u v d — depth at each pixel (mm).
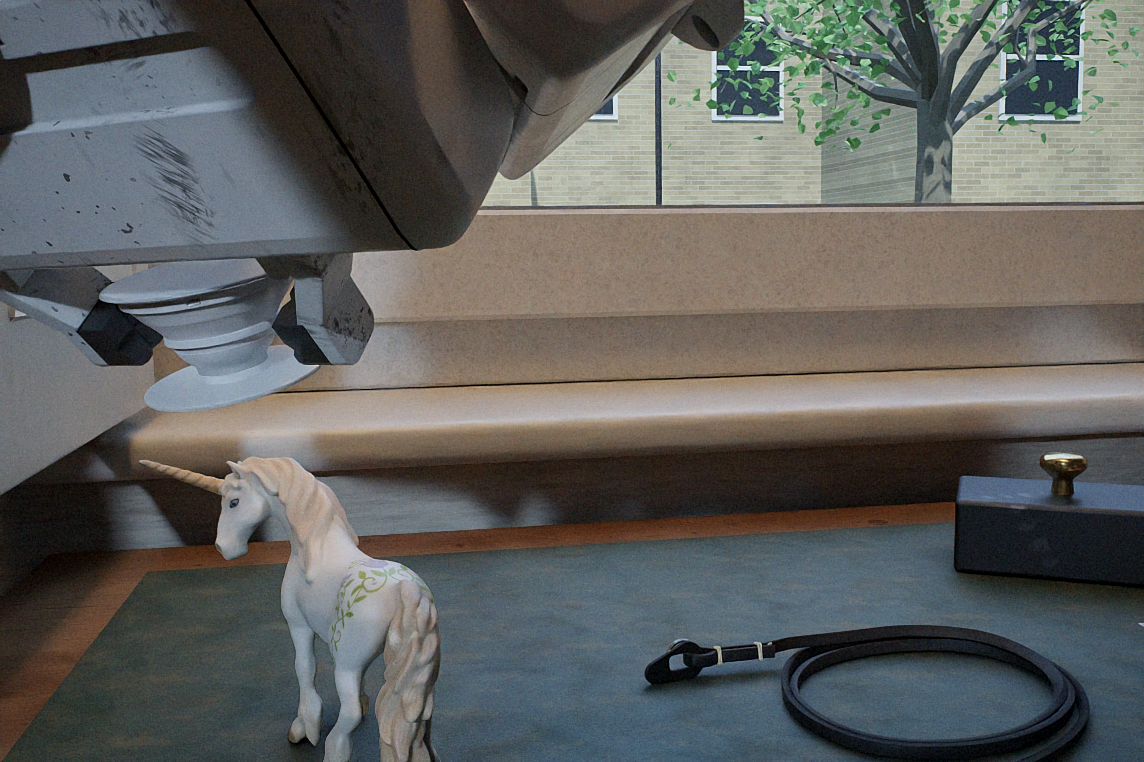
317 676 451
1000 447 777
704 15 284
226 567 613
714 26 284
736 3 274
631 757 374
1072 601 532
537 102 226
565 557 623
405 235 207
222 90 192
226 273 268
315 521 382
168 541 682
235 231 219
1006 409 742
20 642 499
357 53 176
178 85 194
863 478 761
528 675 448
